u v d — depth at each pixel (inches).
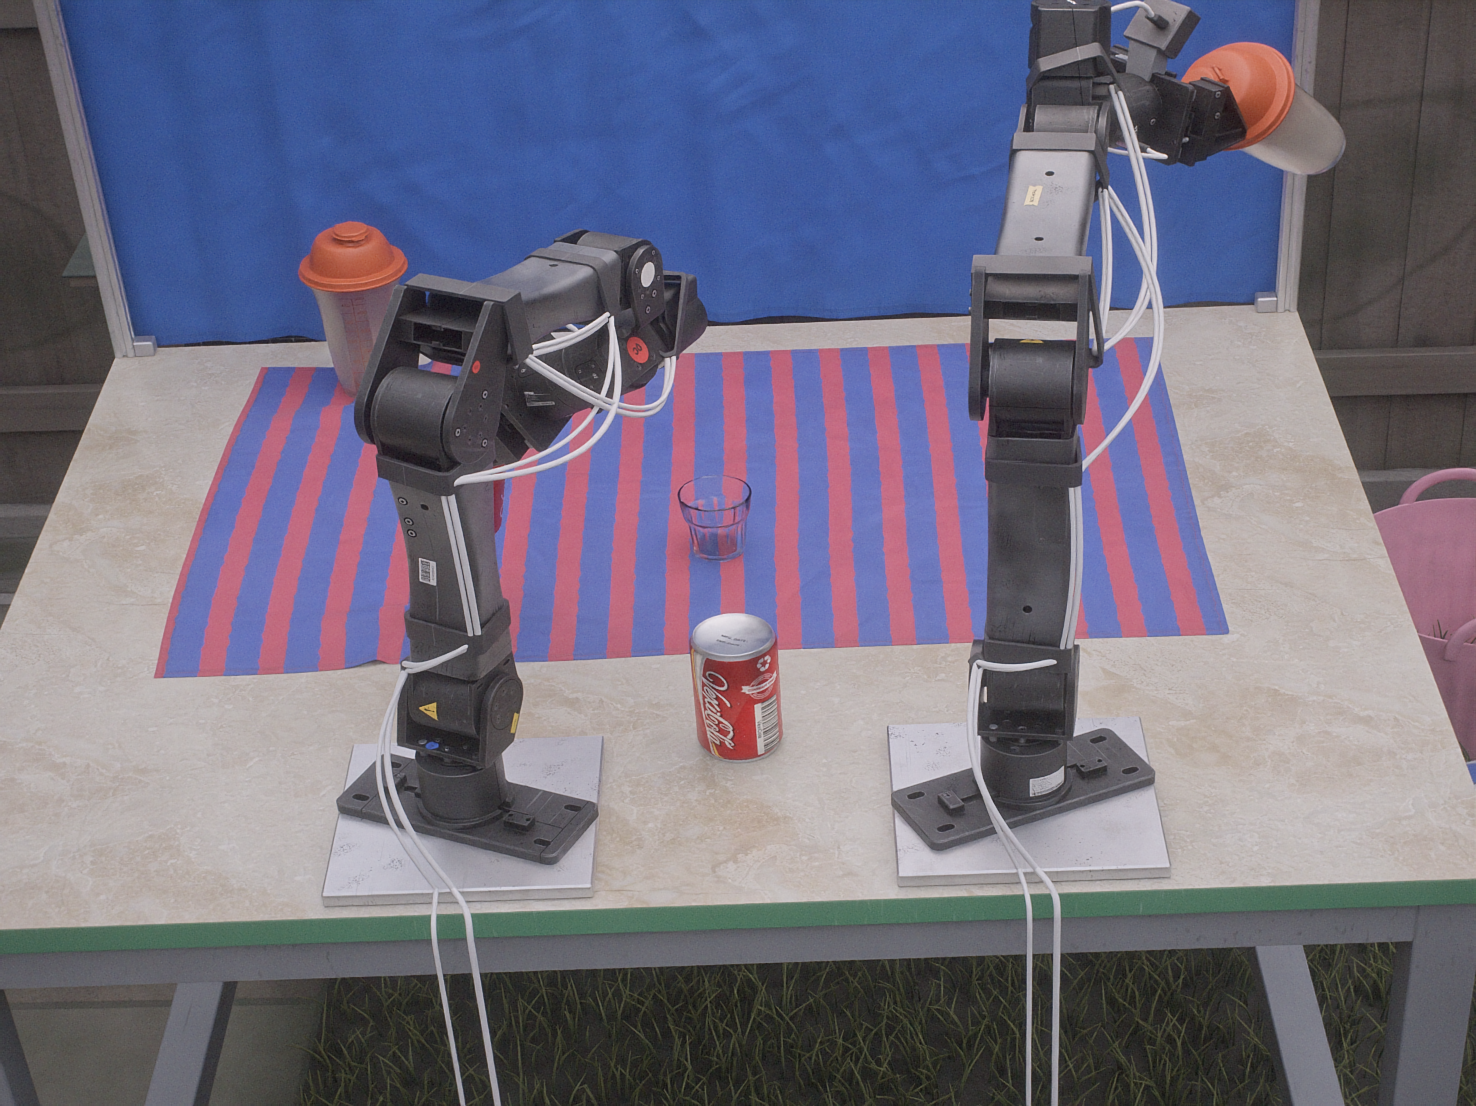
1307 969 112.03
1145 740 85.58
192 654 91.98
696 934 80.91
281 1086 120.78
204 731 88.18
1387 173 139.69
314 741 87.45
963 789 82.34
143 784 85.87
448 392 74.06
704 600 93.47
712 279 110.06
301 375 108.73
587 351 83.45
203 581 95.90
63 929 80.11
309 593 94.93
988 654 79.12
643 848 82.03
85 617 94.29
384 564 96.34
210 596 95.04
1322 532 95.53
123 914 80.42
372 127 105.57
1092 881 79.80
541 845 80.90
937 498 98.55
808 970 125.93
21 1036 124.33
